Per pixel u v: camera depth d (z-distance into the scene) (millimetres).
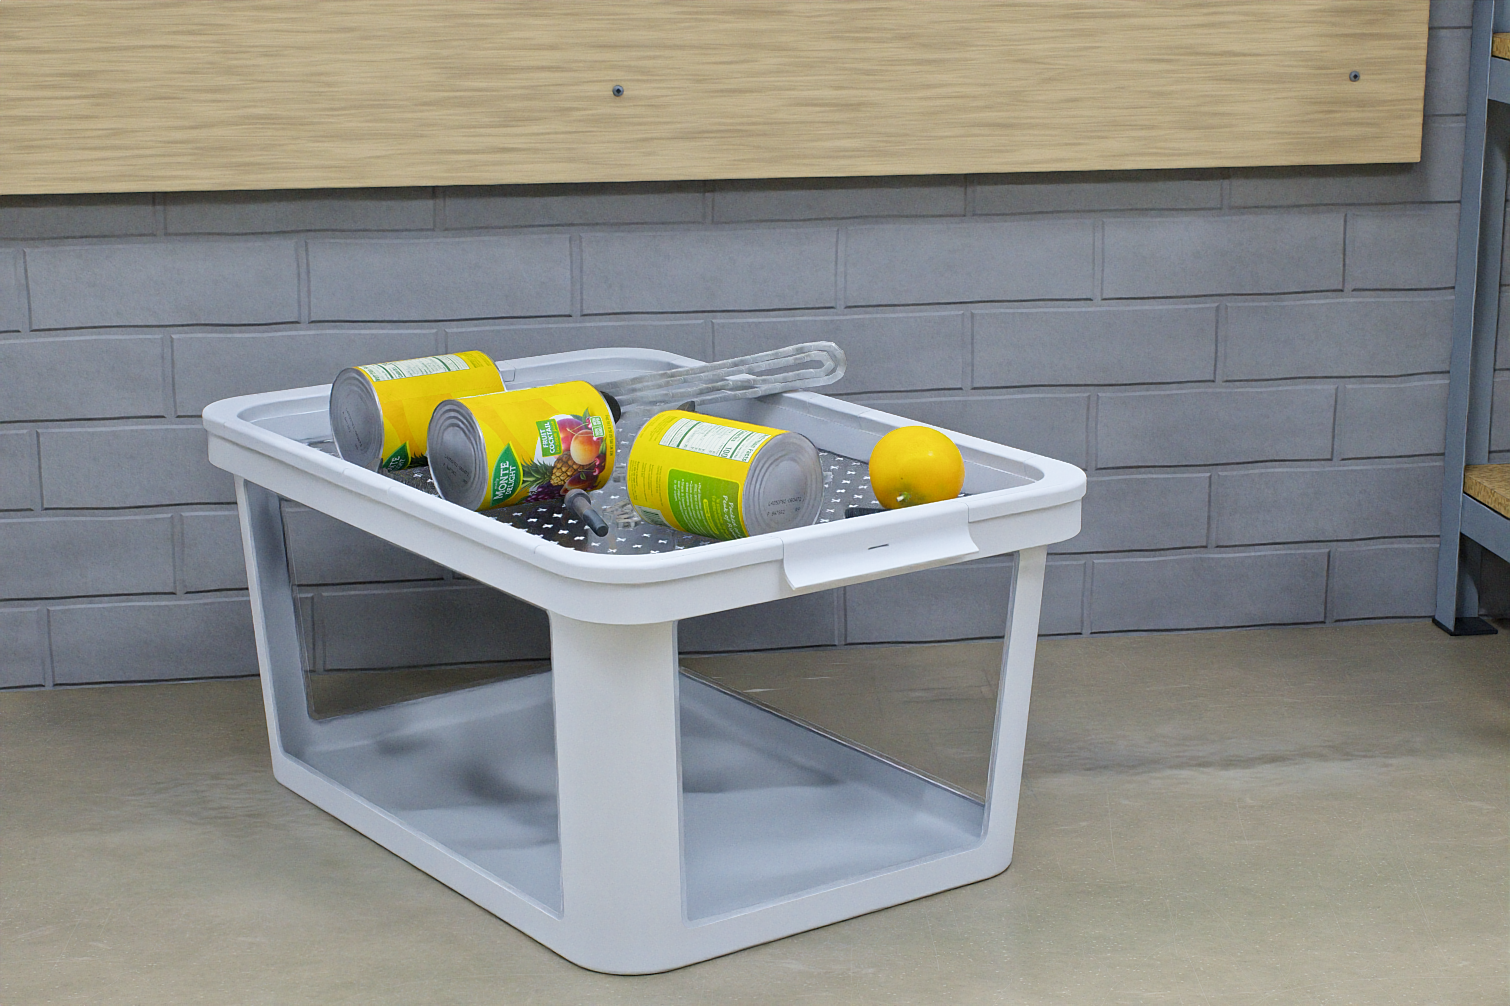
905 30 2167
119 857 1877
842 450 1985
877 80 2173
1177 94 2214
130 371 2177
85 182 2099
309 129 2115
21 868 1858
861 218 2237
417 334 2204
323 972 1692
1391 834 1912
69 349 2165
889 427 1937
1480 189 2269
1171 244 2283
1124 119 2212
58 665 2225
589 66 2136
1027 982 1675
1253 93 2223
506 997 1656
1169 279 2290
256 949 1726
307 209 2167
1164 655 2309
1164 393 2314
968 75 2184
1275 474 2347
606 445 1845
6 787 2010
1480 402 2353
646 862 1661
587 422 1837
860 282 2250
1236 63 2215
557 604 1607
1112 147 2216
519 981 1678
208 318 2176
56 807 1970
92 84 2082
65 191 2098
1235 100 2222
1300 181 2287
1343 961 1705
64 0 2065
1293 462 2347
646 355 2169
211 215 2157
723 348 2246
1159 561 2350
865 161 2188
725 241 2225
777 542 1625
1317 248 2303
